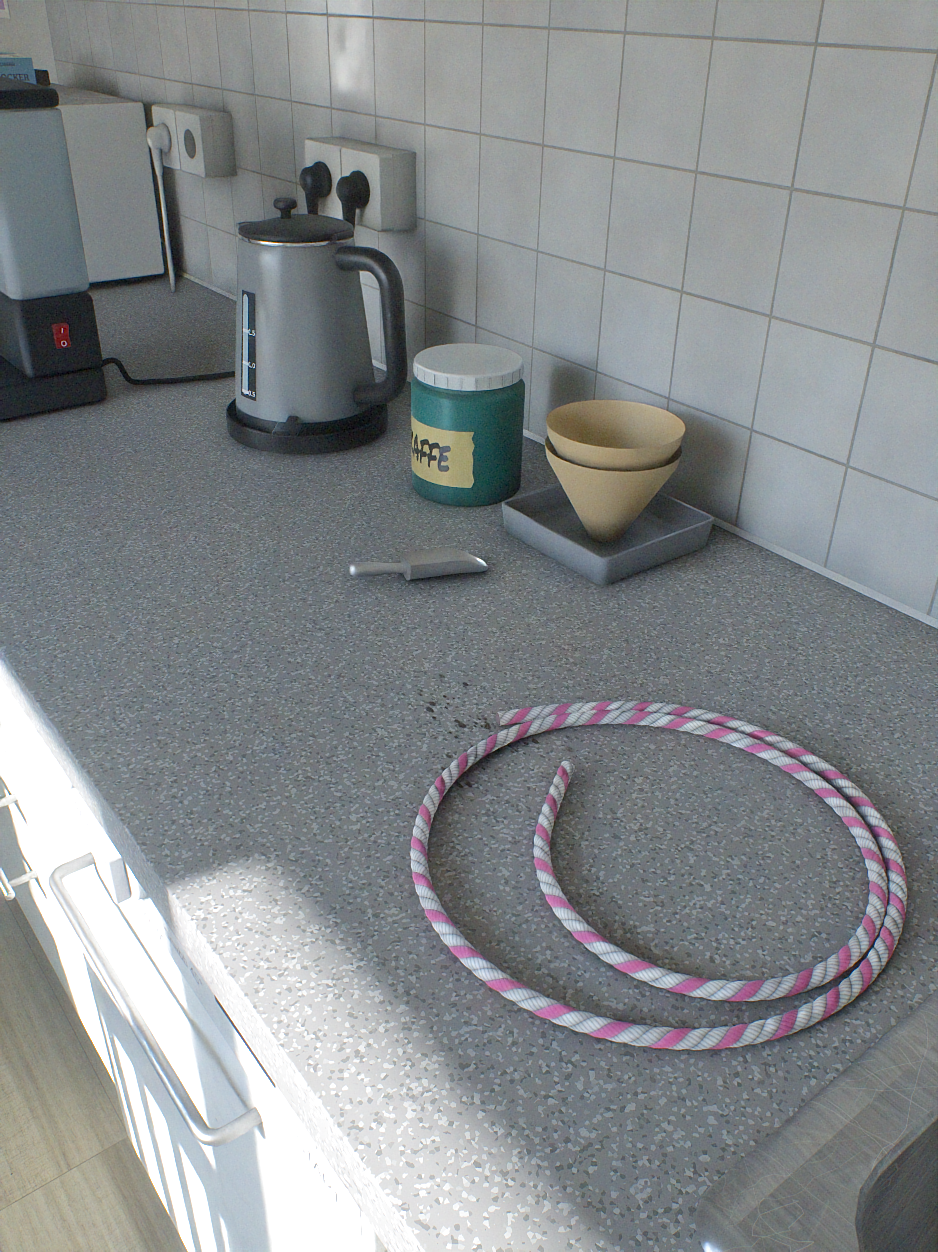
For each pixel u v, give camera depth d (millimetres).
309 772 674
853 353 831
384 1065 492
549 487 993
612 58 933
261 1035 518
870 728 726
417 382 997
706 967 545
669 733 717
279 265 1051
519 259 1110
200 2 1478
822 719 734
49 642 799
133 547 936
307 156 1286
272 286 1061
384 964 543
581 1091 482
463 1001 524
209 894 582
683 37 868
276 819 635
